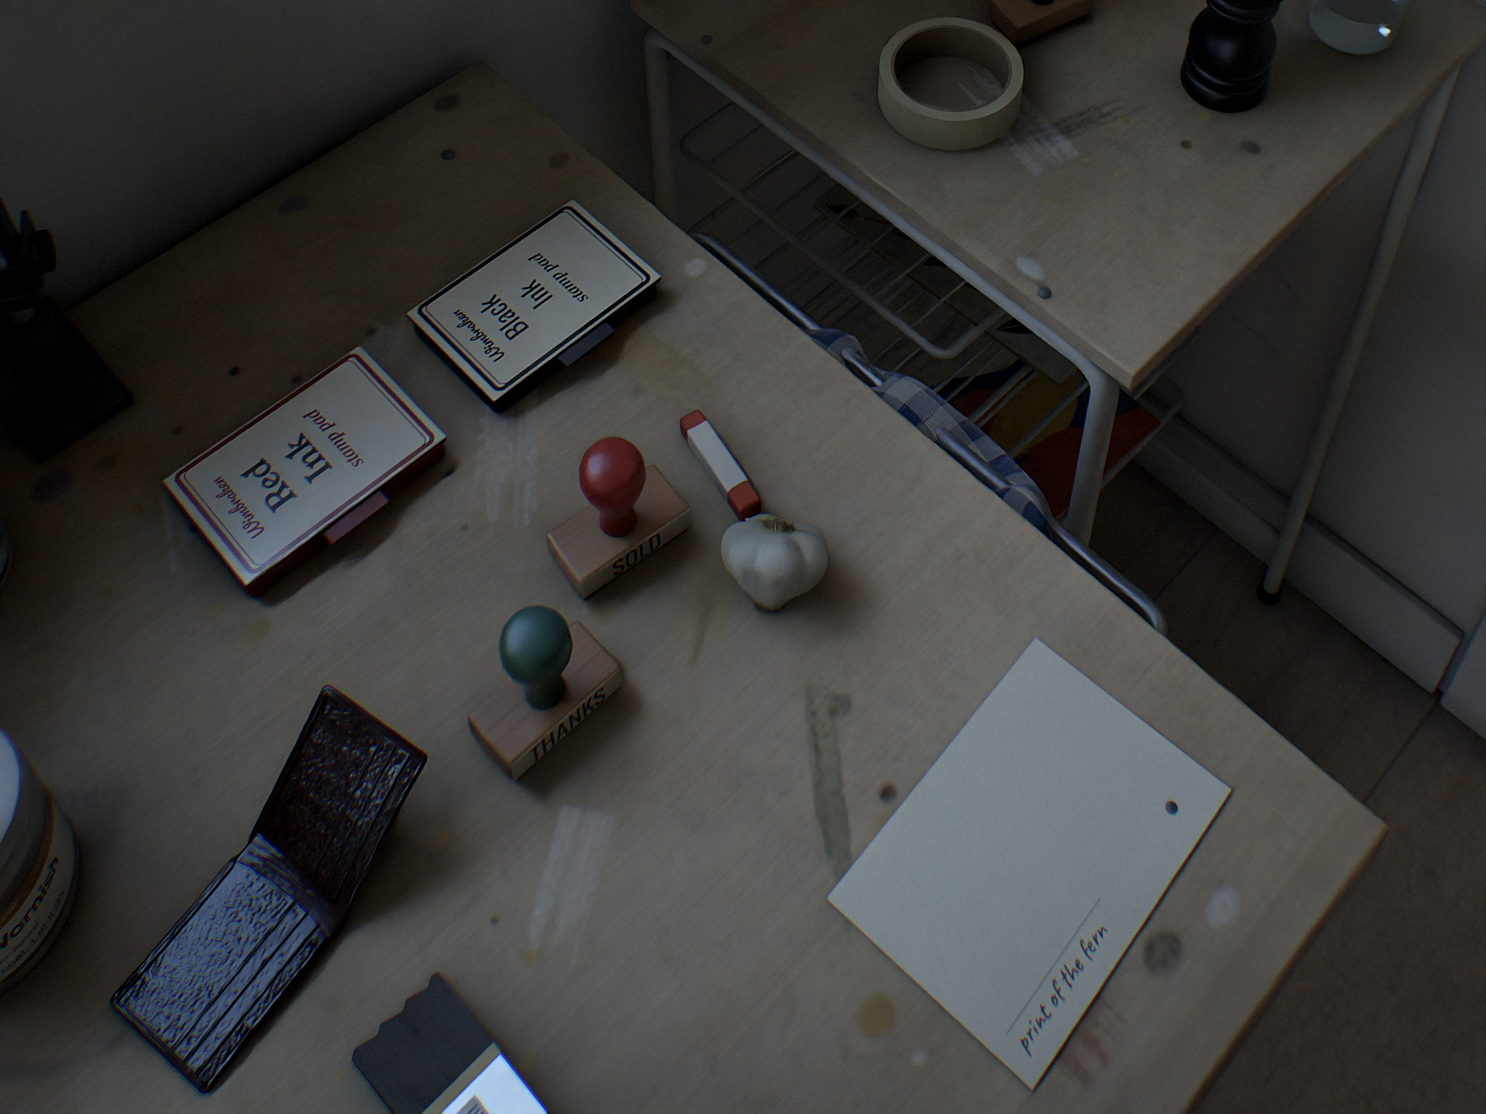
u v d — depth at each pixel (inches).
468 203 38.51
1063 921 27.63
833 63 43.24
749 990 26.81
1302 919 27.78
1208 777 29.39
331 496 32.26
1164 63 43.54
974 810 28.89
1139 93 42.72
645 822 28.65
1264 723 30.17
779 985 26.87
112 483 33.09
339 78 39.60
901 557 32.35
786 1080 25.91
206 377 34.93
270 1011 26.30
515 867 28.07
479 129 40.18
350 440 33.17
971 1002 26.73
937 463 33.87
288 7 37.45
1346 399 58.50
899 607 31.60
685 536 32.56
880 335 58.27
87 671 30.33
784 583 30.49
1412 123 50.62
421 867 28.04
